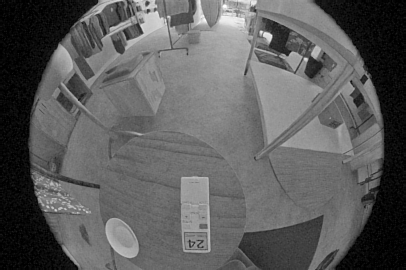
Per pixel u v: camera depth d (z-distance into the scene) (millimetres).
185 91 1086
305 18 111
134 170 243
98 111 1049
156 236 185
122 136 895
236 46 1644
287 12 175
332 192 637
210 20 2052
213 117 957
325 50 126
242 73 1232
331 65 1010
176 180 237
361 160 495
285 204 670
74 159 785
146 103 812
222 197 224
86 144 864
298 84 891
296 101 773
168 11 843
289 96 791
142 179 236
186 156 258
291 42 750
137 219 198
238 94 1071
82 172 735
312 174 738
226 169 247
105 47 1291
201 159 256
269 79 868
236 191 228
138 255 156
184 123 935
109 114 1011
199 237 173
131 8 880
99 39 785
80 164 768
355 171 673
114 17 731
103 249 444
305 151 826
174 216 207
